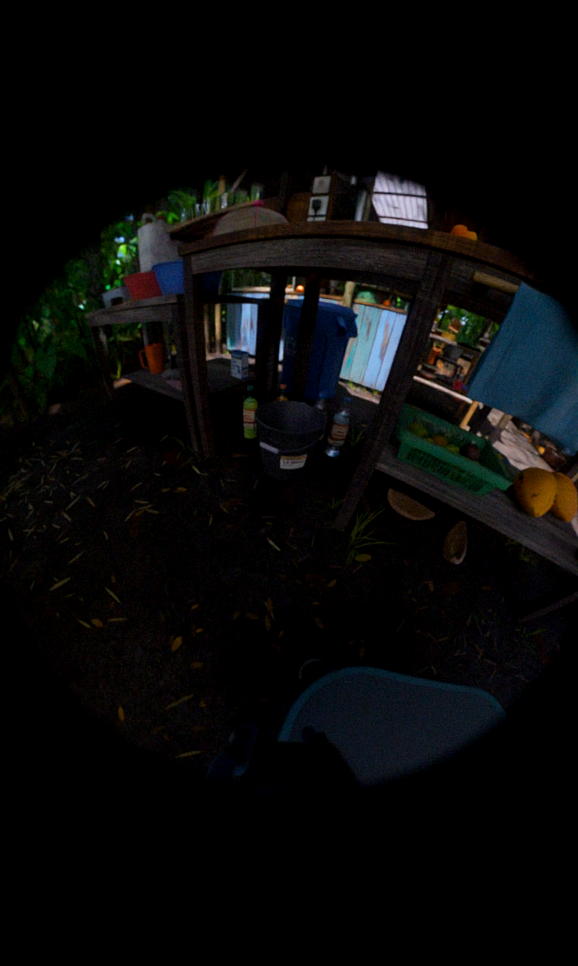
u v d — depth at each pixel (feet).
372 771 0.504
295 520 2.593
